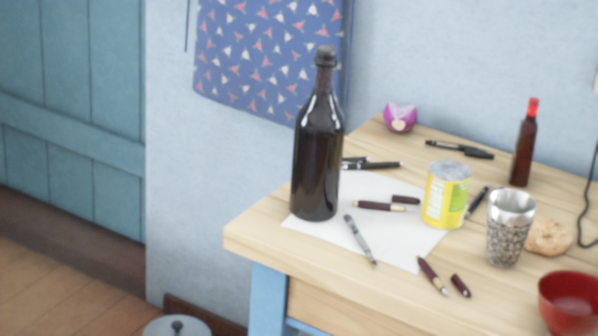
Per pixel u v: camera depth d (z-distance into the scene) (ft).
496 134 7.373
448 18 7.216
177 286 9.632
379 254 6.123
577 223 6.544
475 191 6.821
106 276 10.215
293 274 6.121
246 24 7.829
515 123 7.265
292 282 6.375
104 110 10.209
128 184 10.437
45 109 10.553
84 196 10.835
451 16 7.199
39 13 10.151
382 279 5.923
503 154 7.274
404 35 7.439
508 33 7.035
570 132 7.084
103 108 10.206
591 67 6.834
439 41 7.318
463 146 7.244
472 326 5.623
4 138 11.122
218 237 9.128
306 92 7.785
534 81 7.074
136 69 9.791
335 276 5.965
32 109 10.626
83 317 9.660
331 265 6.003
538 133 7.206
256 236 6.200
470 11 7.113
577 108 6.992
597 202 6.813
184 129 8.843
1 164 11.311
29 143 10.950
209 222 9.113
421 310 5.747
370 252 6.071
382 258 6.090
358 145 7.236
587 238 6.438
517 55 7.063
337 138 6.107
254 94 8.049
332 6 7.417
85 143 10.425
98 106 10.230
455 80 7.372
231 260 9.155
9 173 11.301
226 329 9.444
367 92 7.780
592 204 6.787
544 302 5.454
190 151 8.905
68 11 9.945
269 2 7.650
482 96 7.314
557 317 5.417
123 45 9.758
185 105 8.734
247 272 9.114
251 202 8.778
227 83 8.130
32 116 10.666
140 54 9.712
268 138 8.423
